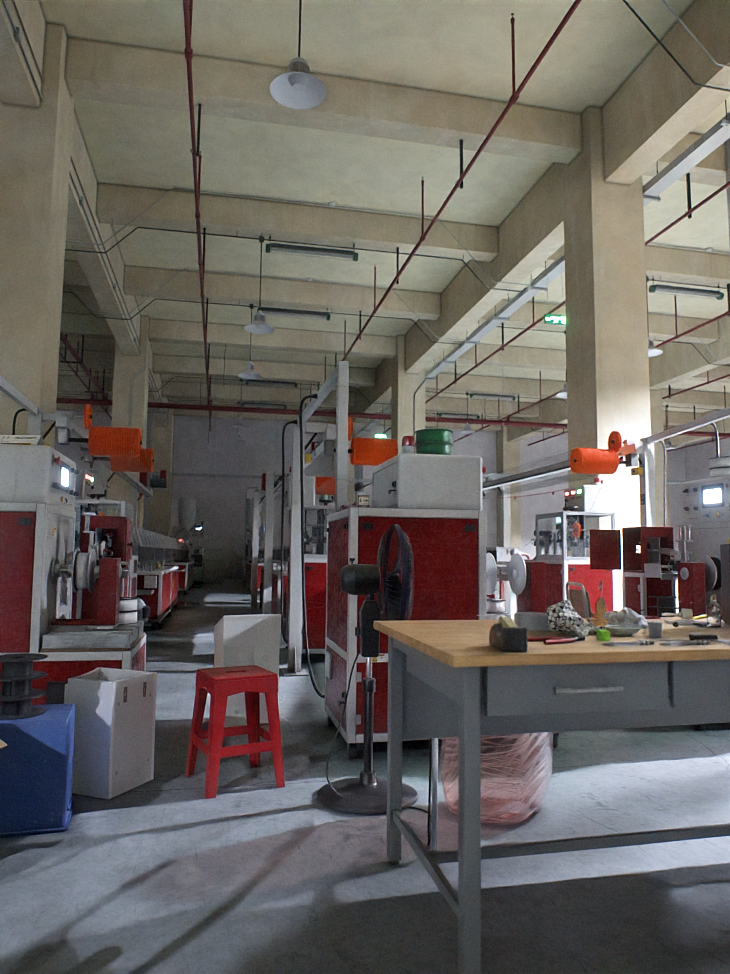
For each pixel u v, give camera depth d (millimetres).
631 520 8228
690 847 2306
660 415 19208
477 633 1954
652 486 6468
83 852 2224
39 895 1936
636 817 2575
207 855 2220
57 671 3207
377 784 2766
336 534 3714
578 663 1579
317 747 3490
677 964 1634
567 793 2838
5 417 6880
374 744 3557
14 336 6961
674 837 2014
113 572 3454
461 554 3434
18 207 7073
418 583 3376
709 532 4398
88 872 2085
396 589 2846
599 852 2267
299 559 5726
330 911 1878
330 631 3818
